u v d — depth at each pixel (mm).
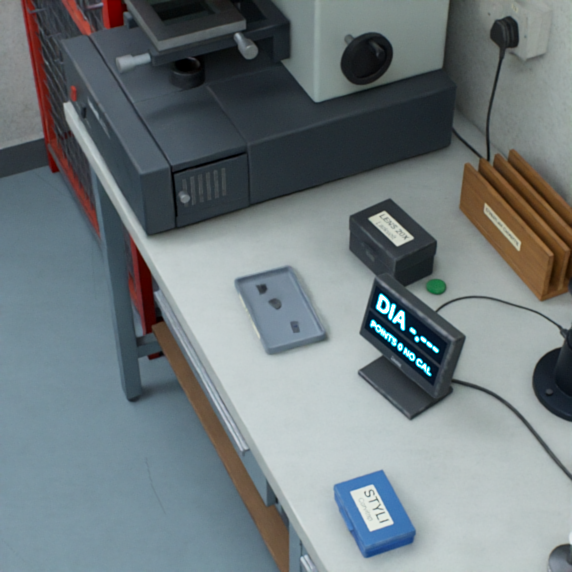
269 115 2093
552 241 1946
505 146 2250
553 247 1948
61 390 2966
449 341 1701
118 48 2242
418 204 2155
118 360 2869
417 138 2202
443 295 1989
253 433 1780
